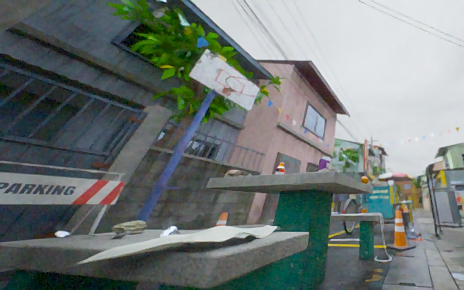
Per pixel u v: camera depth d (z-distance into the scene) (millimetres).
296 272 914
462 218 5881
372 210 2955
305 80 6011
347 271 1240
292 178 862
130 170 2032
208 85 2385
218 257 311
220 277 308
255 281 459
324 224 1174
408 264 1368
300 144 5330
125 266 343
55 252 401
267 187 952
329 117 7608
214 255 315
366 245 1549
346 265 1367
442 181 8730
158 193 1983
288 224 1042
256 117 4720
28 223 1491
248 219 3406
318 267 1051
